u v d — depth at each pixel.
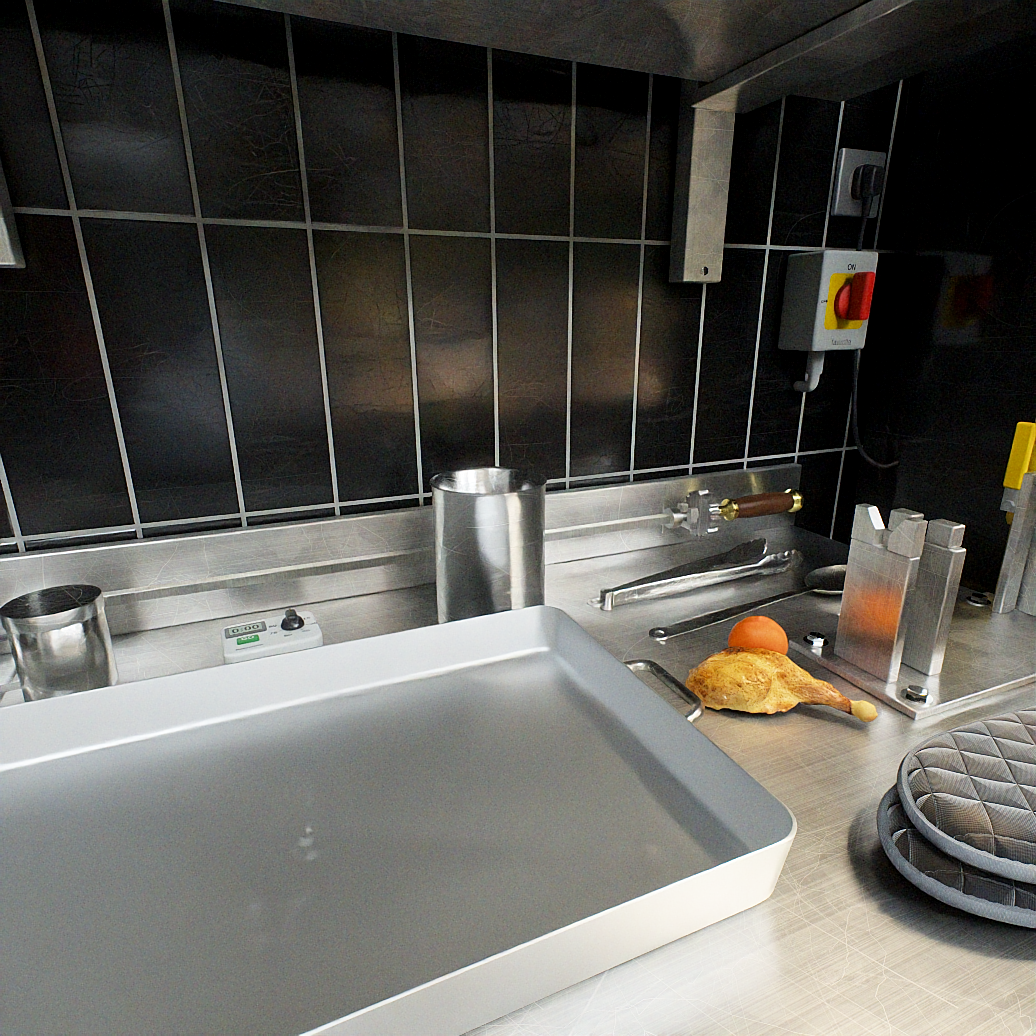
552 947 0.303
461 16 0.571
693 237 0.816
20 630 0.538
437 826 0.426
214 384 0.686
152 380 0.663
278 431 0.723
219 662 0.638
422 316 0.750
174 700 0.523
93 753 0.502
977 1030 0.309
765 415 0.993
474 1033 0.307
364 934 0.353
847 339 0.922
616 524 0.853
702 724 0.535
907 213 0.931
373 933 0.353
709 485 0.956
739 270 0.902
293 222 0.674
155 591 0.653
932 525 0.570
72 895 0.380
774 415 1.000
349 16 0.570
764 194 0.885
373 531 0.773
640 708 0.508
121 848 0.412
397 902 0.372
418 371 0.766
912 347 0.947
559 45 0.631
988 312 0.848
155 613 0.703
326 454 0.751
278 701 0.555
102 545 0.670
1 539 0.652
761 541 0.901
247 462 0.720
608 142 0.780
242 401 0.701
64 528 0.669
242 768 0.483
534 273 0.788
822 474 1.075
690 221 0.808
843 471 1.092
